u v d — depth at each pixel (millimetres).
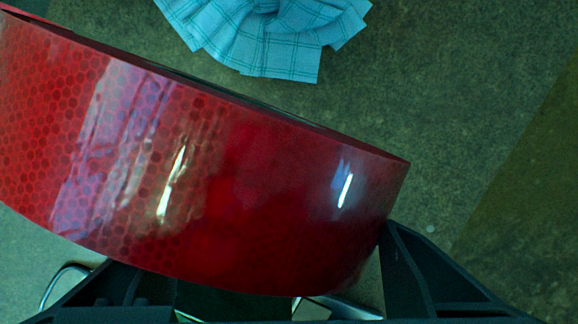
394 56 497
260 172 99
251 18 476
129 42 487
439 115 514
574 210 1509
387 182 126
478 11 488
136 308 81
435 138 520
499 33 494
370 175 117
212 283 103
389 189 130
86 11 478
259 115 96
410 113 513
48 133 99
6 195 104
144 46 488
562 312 1603
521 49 498
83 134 96
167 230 98
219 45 471
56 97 98
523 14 489
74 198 98
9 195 104
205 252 101
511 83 507
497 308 113
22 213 102
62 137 98
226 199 99
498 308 113
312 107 508
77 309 80
